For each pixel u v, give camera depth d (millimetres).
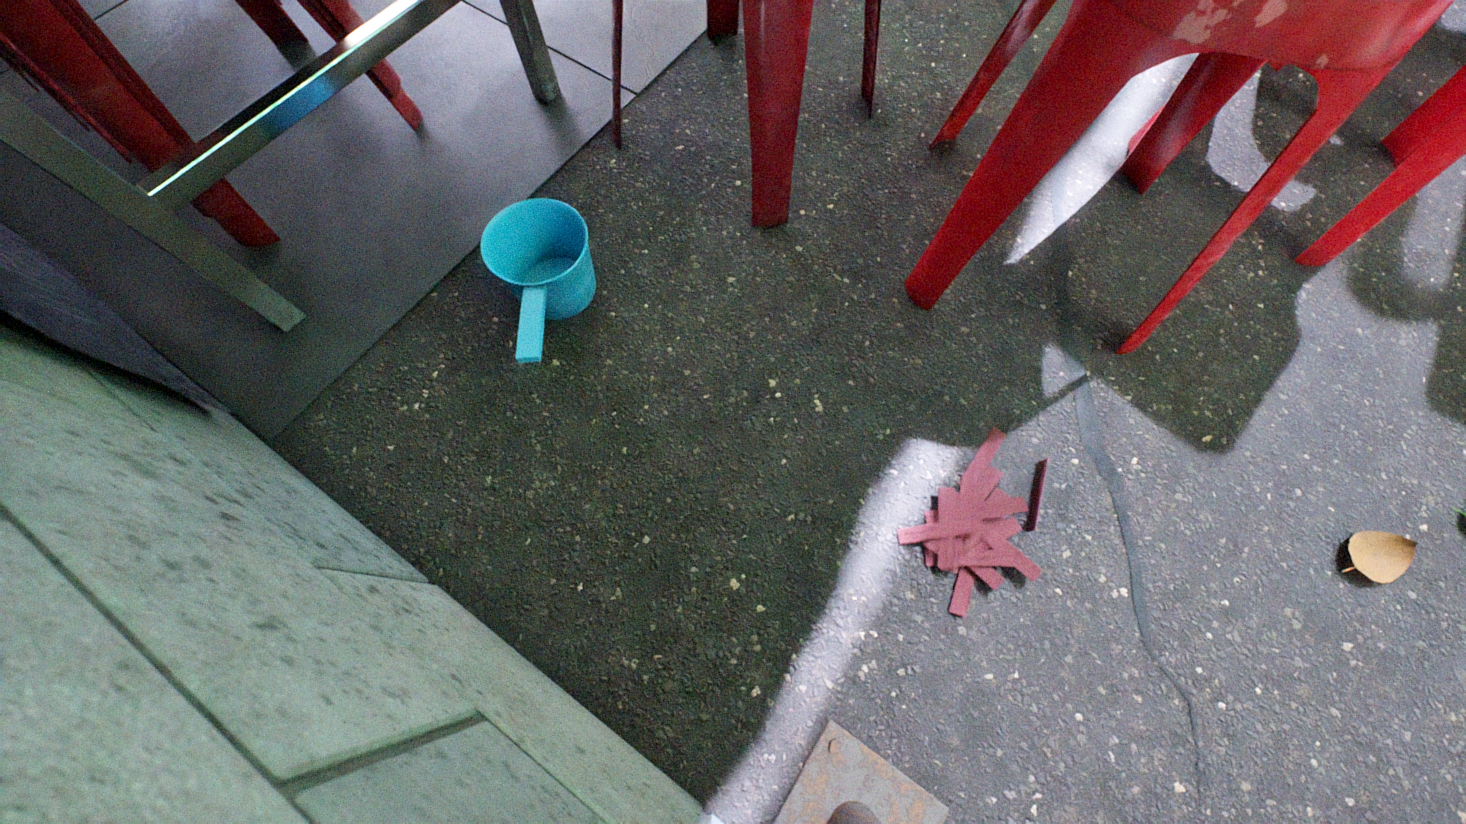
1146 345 797
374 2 1030
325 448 718
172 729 220
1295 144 506
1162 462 733
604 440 729
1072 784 597
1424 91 1001
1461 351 803
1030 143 580
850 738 604
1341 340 806
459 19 1018
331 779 263
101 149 889
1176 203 894
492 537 680
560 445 725
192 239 621
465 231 844
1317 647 652
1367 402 771
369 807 256
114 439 422
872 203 883
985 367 779
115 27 993
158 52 972
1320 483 726
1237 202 898
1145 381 776
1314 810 592
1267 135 953
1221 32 444
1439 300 835
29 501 288
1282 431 752
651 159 907
